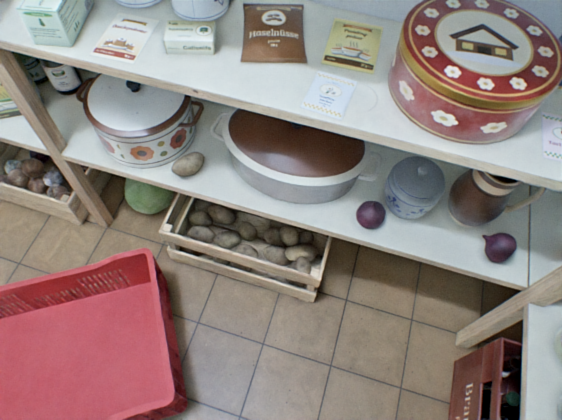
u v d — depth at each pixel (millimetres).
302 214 1003
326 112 694
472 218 933
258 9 789
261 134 935
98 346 1216
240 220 1421
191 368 1208
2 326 1235
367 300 1320
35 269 1339
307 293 1248
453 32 652
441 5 684
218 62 745
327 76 734
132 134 940
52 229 1408
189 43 731
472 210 918
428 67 612
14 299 1170
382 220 962
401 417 1160
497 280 941
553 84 604
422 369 1223
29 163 1388
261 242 1384
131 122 946
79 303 1275
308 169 912
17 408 1131
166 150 1018
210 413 1153
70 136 1097
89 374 1179
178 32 736
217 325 1270
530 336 876
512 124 639
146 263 1204
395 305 1314
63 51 749
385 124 686
